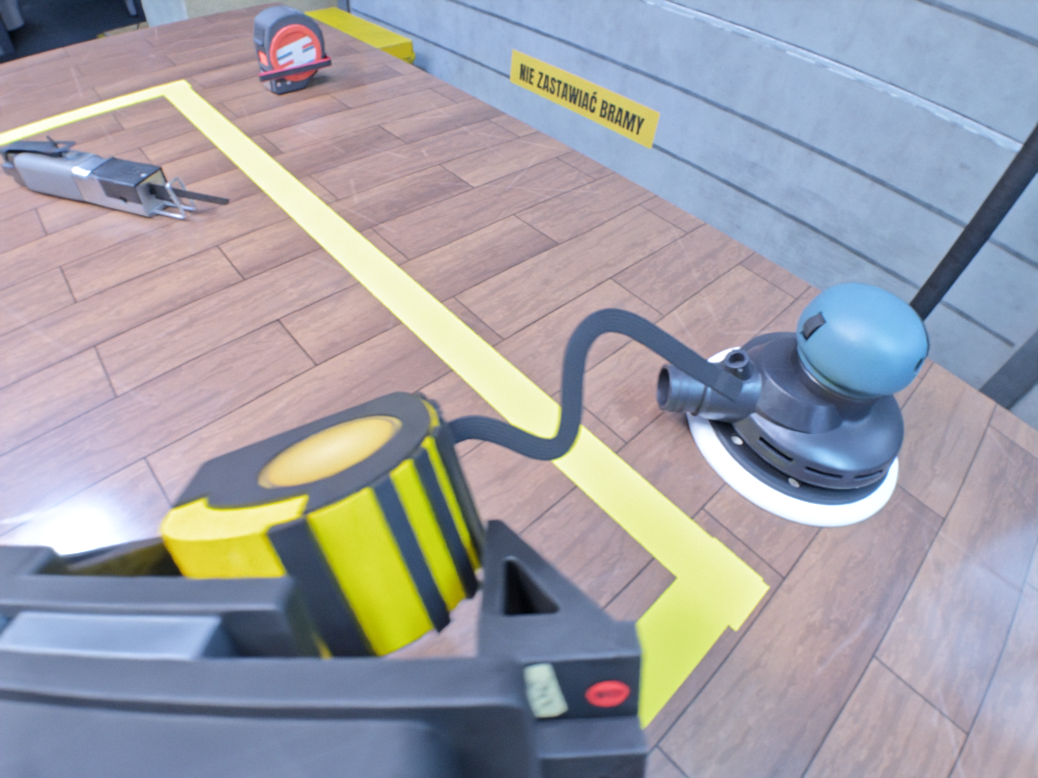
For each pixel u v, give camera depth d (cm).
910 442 37.7
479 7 143.8
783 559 31.1
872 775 23.5
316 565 11.1
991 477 36.1
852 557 31.4
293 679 7.0
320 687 6.9
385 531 11.8
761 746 24.4
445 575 13.0
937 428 38.9
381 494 11.5
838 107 93.0
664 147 124.6
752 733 24.8
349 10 188.1
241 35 84.9
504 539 13.2
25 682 6.9
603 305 45.0
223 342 39.0
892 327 28.0
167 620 8.4
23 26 346.3
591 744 10.0
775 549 31.5
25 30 339.6
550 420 36.6
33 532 28.2
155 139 59.1
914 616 29.0
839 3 88.1
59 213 48.5
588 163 61.5
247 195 52.2
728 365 32.5
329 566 11.3
